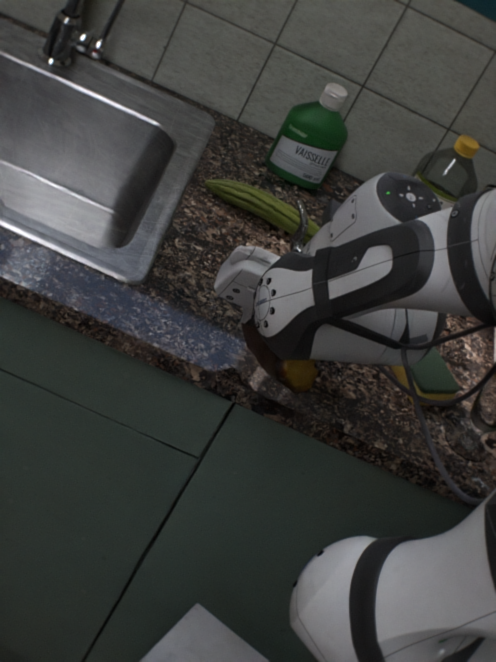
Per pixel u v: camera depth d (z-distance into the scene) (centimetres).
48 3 179.4
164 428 152.3
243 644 126.2
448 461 146.3
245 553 163.8
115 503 162.3
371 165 186.9
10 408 155.1
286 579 165.6
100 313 139.6
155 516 162.5
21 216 146.3
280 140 176.3
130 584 172.2
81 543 168.7
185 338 142.7
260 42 177.6
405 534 156.3
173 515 161.7
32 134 179.5
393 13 171.1
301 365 131.8
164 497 159.9
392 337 108.9
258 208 166.3
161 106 179.8
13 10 181.1
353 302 97.9
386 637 83.3
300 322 104.5
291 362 131.1
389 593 83.8
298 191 178.4
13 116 178.3
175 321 144.2
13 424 156.8
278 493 155.7
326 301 100.5
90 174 181.9
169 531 163.8
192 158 172.1
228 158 177.1
